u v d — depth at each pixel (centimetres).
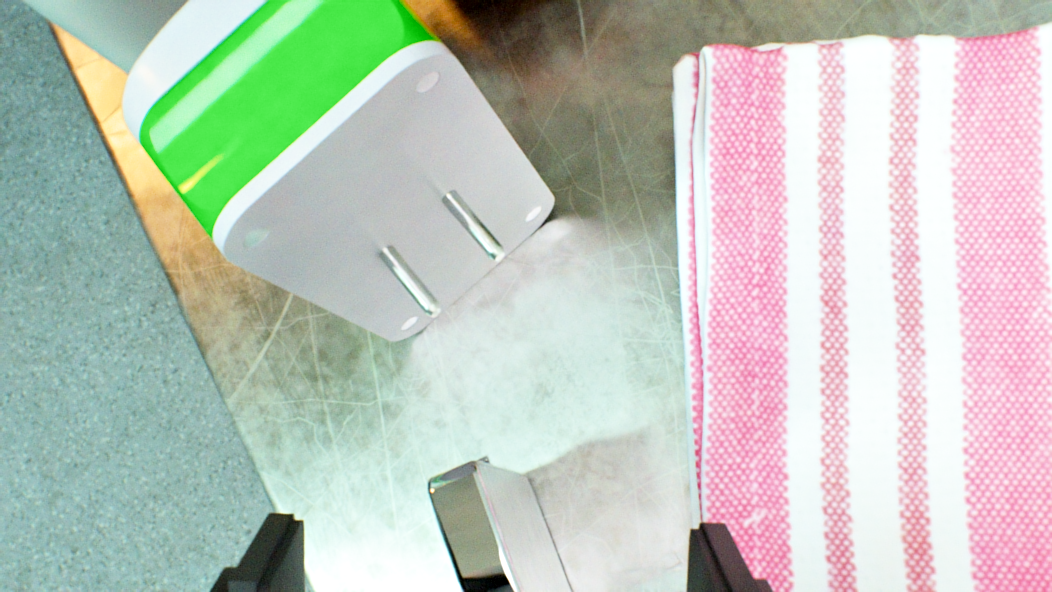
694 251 30.4
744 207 29.6
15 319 140.1
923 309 29.4
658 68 33.2
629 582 30.9
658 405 31.6
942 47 28.8
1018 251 29.2
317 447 33.4
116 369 136.0
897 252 29.8
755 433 29.2
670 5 33.5
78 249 139.9
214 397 132.8
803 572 28.2
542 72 34.0
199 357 134.0
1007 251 29.3
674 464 31.2
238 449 131.0
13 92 145.9
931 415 28.9
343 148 22.7
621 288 32.4
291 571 23.6
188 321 35.1
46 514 134.7
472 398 32.7
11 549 134.9
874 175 30.0
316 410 33.6
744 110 29.5
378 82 21.9
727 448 29.1
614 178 32.9
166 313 135.9
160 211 35.9
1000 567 27.9
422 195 26.6
